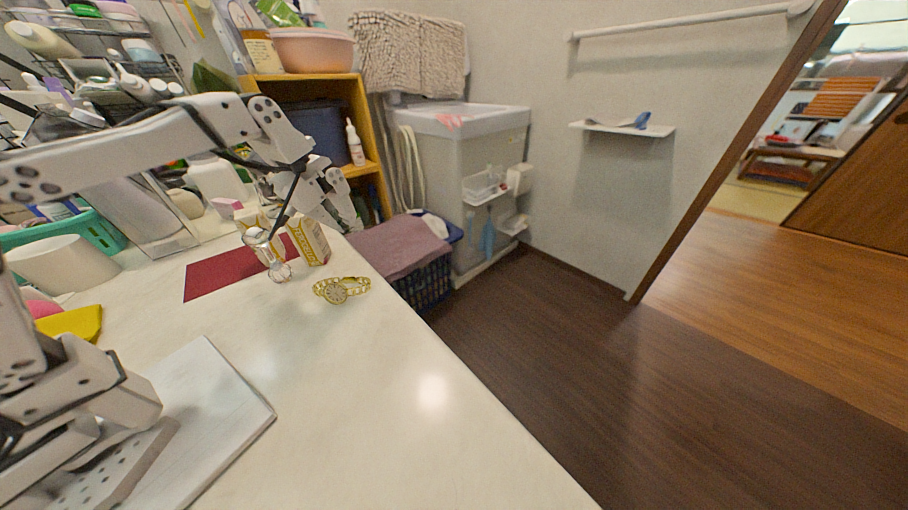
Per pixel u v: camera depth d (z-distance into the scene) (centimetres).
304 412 23.2
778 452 76.5
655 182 97.9
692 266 150.6
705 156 84.3
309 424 22.4
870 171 149.1
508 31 115.4
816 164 293.4
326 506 18.1
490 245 140.6
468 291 137.4
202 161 57.2
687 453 76.8
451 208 117.8
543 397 91.2
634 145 97.9
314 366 27.0
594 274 137.0
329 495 18.5
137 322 32.6
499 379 97.0
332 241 48.0
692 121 83.0
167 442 20.6
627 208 109.7
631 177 103.4
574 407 88.2
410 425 22.2
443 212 124.9
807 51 62.2
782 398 89.1
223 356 27.3
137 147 15.0
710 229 185.4
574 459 76.3
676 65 80.2
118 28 63.9
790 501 67.8
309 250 39.1
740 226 188.0
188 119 16.7
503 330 115.7
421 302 117.9
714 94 76.9
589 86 100.7
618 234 117.6
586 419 85.0
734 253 160.4
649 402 89.0
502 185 117.6
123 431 18.9
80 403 15.7
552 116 117.1
